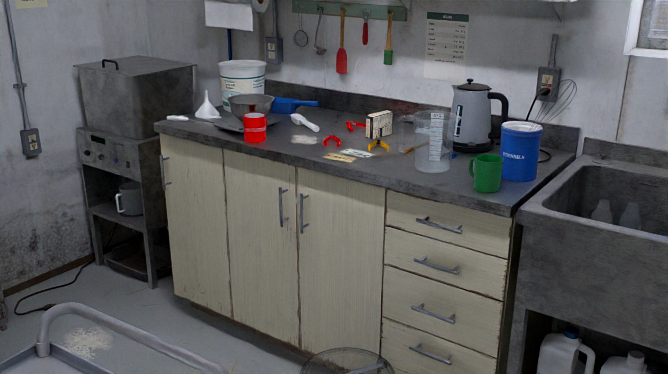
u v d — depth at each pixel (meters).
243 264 2.563
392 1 2.521
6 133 2.896
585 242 1.704
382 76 2.643
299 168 2.245
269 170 2.332
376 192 2.080
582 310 1.763
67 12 3.015
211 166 2.509
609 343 2.399
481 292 1.957
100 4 3.147
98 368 1.180
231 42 3.077
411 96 2.591
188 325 2.846
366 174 2.052
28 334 2.773
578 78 2.195
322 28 2.749
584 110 2.213
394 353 2.231
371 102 2.689
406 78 2.581
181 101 3.059
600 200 2.161
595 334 2.421
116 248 3.534
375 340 2.266
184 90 3.058
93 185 3.256
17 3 2.813
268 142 2.353
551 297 1.806
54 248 3.218
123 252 3.432
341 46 2.662
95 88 2.988
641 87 2.088
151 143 2.934
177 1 3.210
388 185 2.014
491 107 2.407
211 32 3.135
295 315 2.470
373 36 2.615
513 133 1.928
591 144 2.216
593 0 2.098
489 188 1.875
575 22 2.150
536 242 1.785
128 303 3.017
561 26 2.172
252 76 2.717
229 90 2.735
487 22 2.324
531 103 2.314
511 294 1.970
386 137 2.423
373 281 2.194
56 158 3.125
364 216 2.137
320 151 2.254
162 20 3.312
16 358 1.212
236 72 2.694
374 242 2.144
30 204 3.063
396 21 2.535
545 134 2.298
